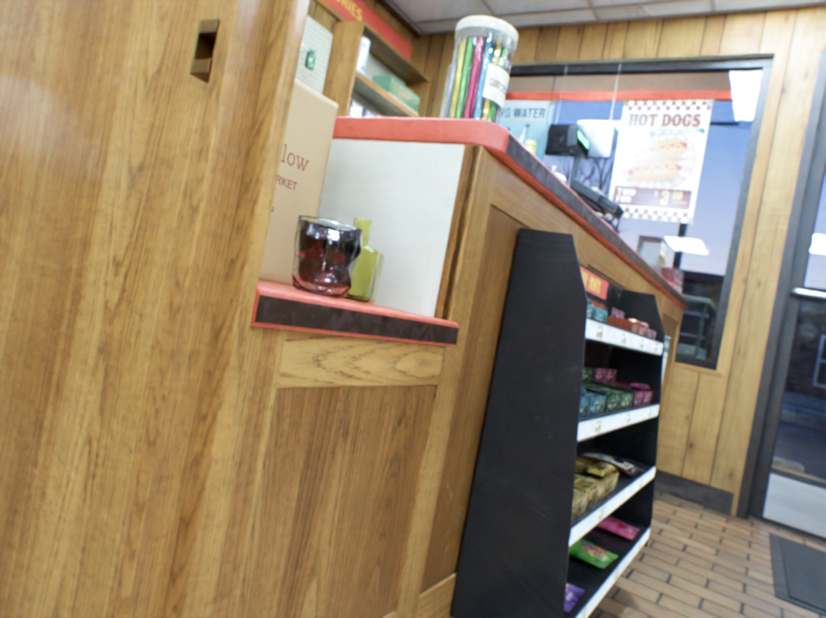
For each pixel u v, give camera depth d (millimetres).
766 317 2917
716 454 2973
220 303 562
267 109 554
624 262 1851
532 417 1065
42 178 757
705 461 2996
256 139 557
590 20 3509
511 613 1051
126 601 527
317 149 978
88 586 626
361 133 1069
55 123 753
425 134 997
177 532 559
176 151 619
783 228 2916
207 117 533
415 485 937
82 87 728
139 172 650
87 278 683
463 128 959
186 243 531
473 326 1025
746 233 2997
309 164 970
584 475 1298
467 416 1061
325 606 780
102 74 707
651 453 1769
